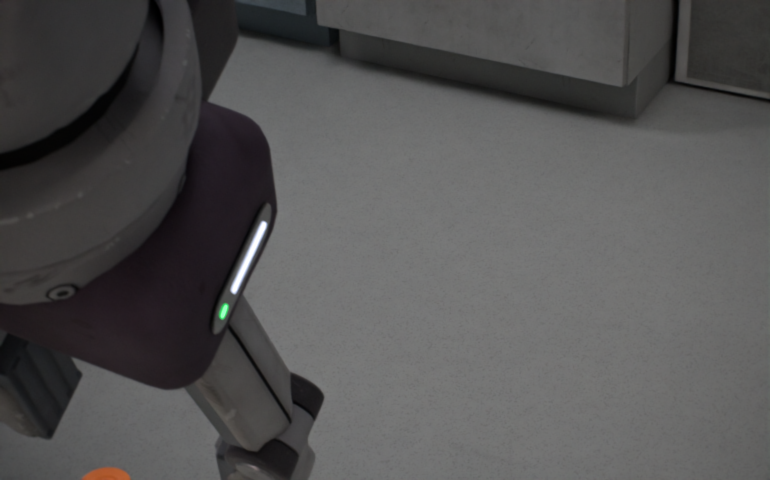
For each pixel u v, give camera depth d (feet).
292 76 8.291
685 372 6.059
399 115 7.889
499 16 7.608
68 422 5.897
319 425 5.849
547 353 6.187
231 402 0.779
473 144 7.619
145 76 0.575
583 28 7.417
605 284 6.580
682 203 7.110
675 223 6.969
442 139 7.669
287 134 7.754
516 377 6.063
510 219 7.032
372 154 7.562
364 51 8.384
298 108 7.983
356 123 7.830
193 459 5.701
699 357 6.137
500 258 6.768
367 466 5.646
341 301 6.527
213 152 0.641
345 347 6.256
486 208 7.117
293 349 6.254
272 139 7.715
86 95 0.515
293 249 6.871
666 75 8.084
